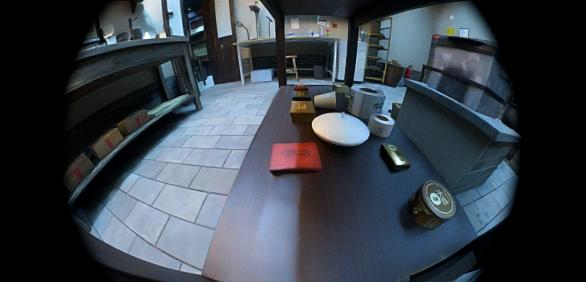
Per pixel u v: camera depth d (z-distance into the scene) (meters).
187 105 1.538
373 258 0.135
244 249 0.160
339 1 0.428
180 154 0.713
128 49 0.400
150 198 0.437
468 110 0.238
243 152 0.718
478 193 0.308
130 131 0.582
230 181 0.556
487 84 0.155
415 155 0.301
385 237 0.157
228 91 1.938
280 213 0.211
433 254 0.106
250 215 0.207
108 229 0.236
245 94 1.683
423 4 0.159
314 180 0.266
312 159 0.289
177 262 0.258
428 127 0.473
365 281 0.111
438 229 0.135
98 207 0.291
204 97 1.818
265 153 0.339
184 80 1.435
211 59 2.300
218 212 0.433
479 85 0.186
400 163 0.261
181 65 1.323
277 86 1.944
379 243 0.151
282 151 0.313
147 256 0.235
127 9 0.383
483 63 0.144
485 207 0.233
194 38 3.946
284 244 0.168
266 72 2.257
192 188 0.515
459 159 0.294
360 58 1.866
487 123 0.164
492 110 0.193
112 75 0.382
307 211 0.212
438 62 0.362
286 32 2.168
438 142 0.412
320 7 0.536
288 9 0.582
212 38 2.019
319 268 0.137
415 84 0.515
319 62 2.502
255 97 1.535
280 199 0.233
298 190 0.248
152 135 0.953
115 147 0.463
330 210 0.210
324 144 0.361
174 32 1.040
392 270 0.113
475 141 0.222
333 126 0.330
